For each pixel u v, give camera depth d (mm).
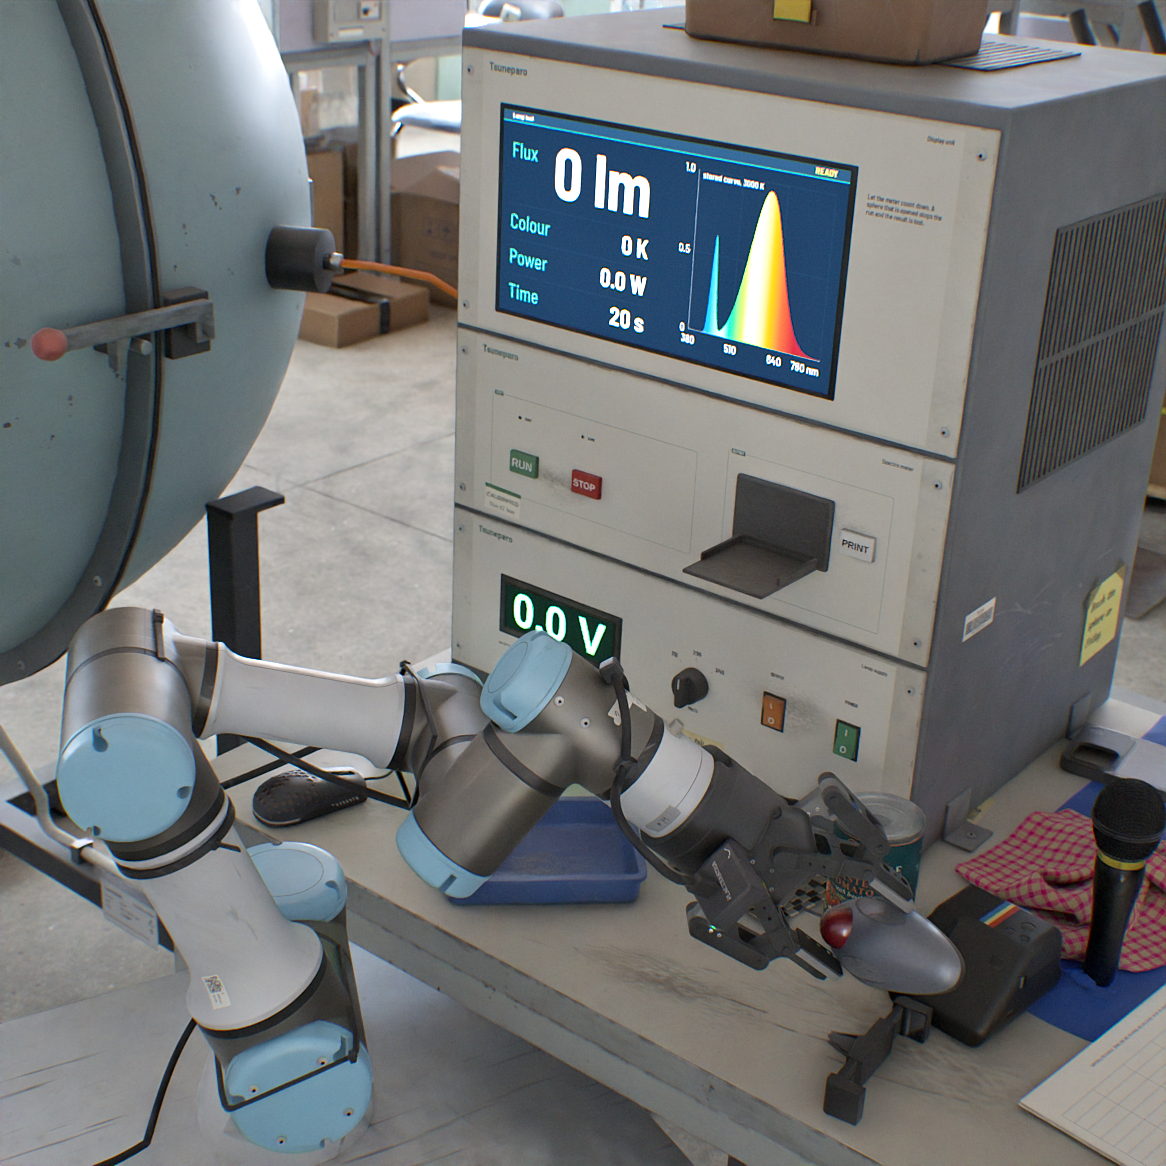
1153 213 1449
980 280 1250
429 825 1075
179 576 3749
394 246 6109
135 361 1621
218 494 1939
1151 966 1329
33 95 1517
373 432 4631
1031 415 1371
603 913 1365
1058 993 1296
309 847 1267
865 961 1134
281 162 1800
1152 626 3735
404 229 5784
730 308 1385
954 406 1288
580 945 1326
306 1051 1089
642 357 1455
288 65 5270
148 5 1624
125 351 1549
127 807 1003
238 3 1780
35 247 1529
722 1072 1201
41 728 3131
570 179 1447
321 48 5354
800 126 1301
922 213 1259
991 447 1333
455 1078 1358
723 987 1286
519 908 1366
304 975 1098
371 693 1154
